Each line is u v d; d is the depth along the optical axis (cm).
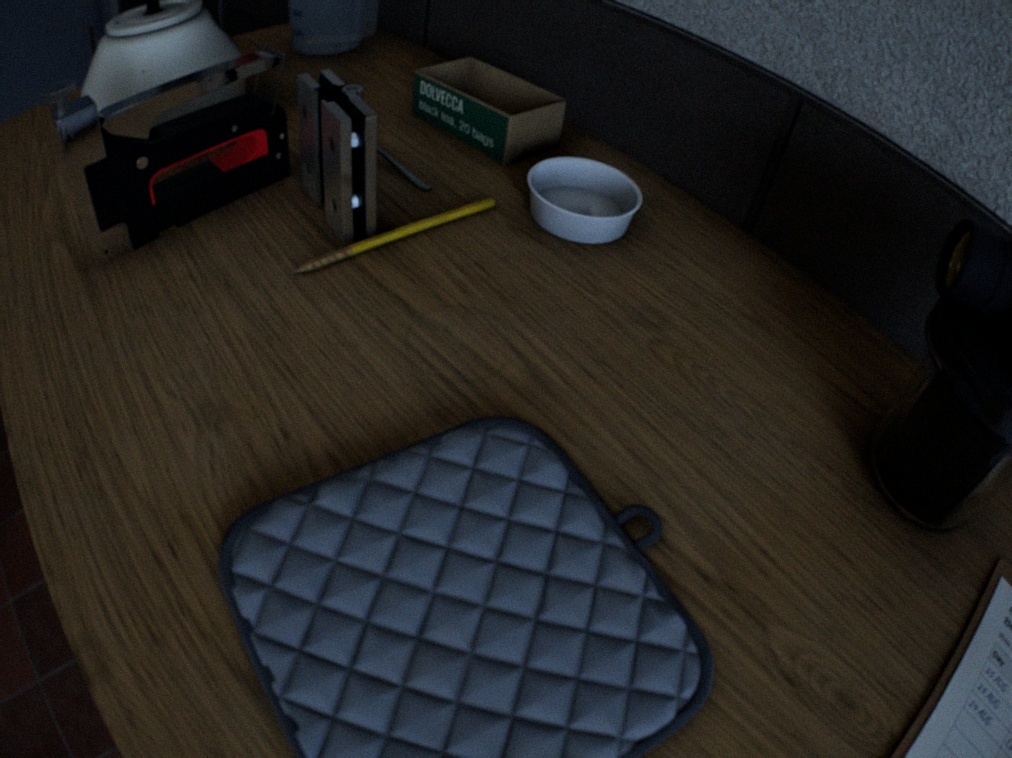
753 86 46.4
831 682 26.2
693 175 55.4
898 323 45.6
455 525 29.1
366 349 37.3
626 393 37.9
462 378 36.9
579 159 51.6
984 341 25.9
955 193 37.1
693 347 41.6
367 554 27.3
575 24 56.7
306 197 47.5
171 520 27.5
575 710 23.6
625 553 29.4
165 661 22.6
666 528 31.8
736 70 46.8
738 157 50.8
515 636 25.7
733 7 43.9
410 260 43.6
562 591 27.5
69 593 23.3
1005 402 24.1
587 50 57.3
